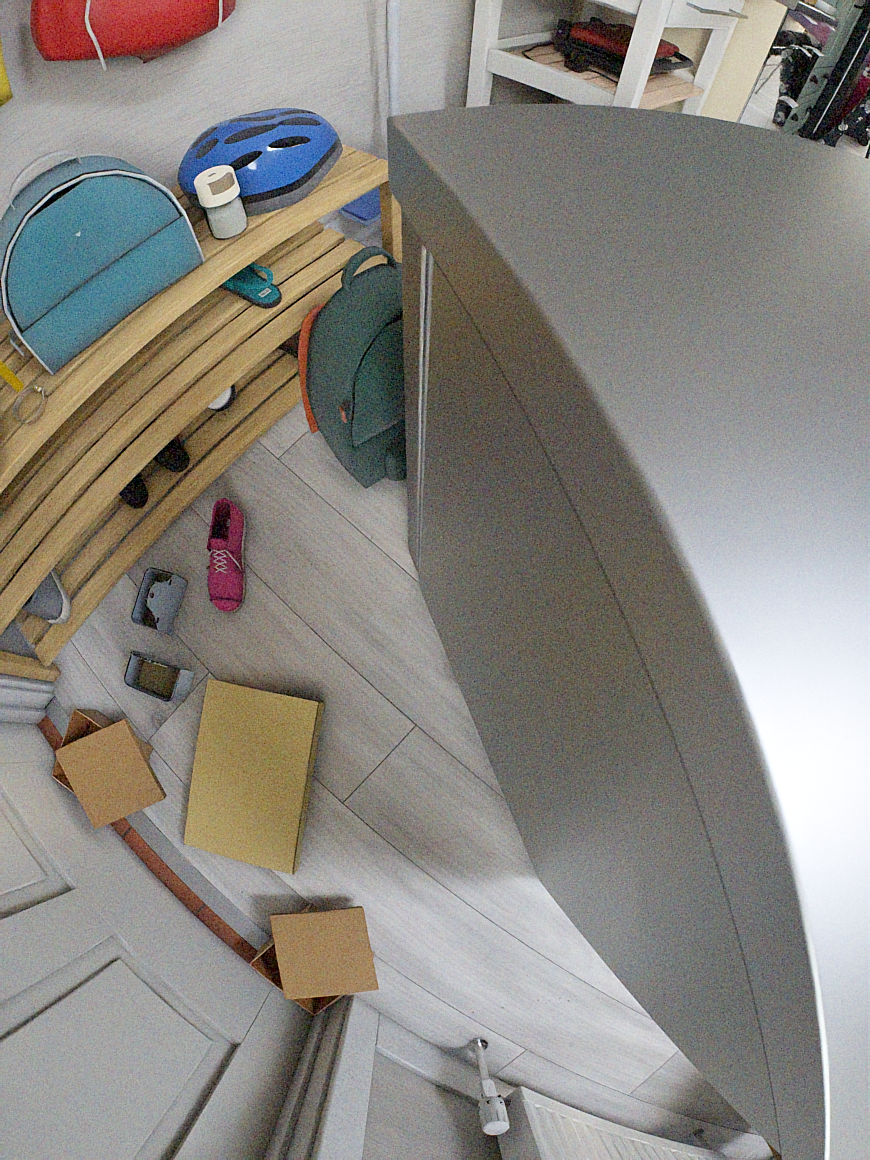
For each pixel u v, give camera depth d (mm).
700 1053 219
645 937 285
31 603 740
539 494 234
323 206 645
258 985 690
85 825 722
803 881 112
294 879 799
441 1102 540
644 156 201
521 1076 681
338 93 758
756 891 136
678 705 166
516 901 802
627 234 178
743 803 137
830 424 157
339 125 839
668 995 264
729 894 156
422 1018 725
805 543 142
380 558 966
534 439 216
